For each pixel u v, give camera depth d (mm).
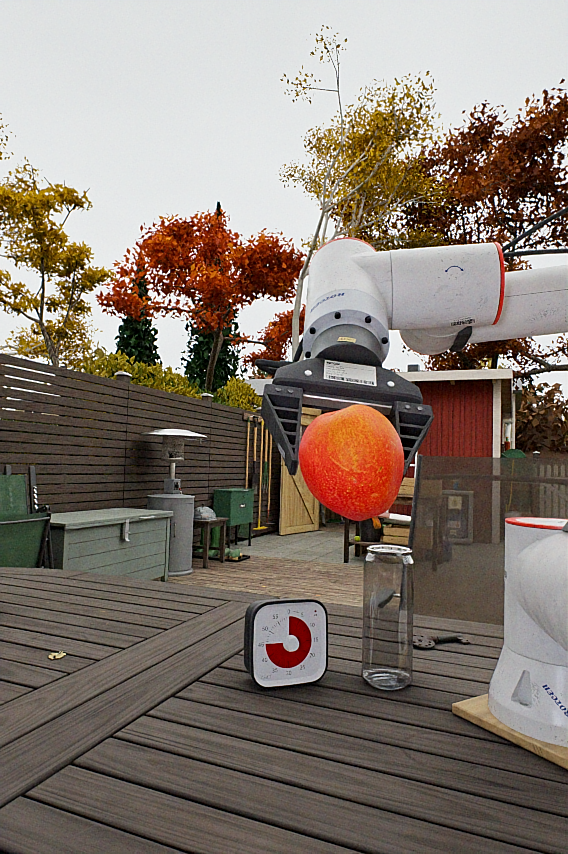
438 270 527
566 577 470
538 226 667
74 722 590
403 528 6278
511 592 619
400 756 543
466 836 427
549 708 562
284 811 451
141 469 5459
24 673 721
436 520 1675
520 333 637
